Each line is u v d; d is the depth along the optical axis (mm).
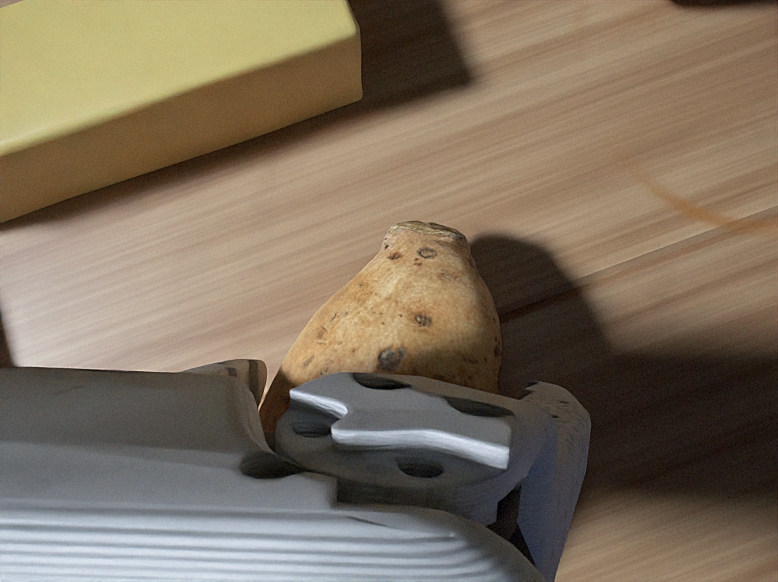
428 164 144
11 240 142
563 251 142
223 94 118
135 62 112
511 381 140
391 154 144
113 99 111
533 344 141
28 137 111
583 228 143
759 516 138
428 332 99
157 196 143
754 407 140
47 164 121
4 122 111
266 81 118
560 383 140
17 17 113
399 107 145
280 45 112
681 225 143
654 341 141
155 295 141
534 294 142
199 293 142
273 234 143
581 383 140
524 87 145
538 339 141
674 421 139
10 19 113
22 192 130
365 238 143
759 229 143
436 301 102
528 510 54
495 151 144
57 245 142
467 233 143
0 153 111
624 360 140
